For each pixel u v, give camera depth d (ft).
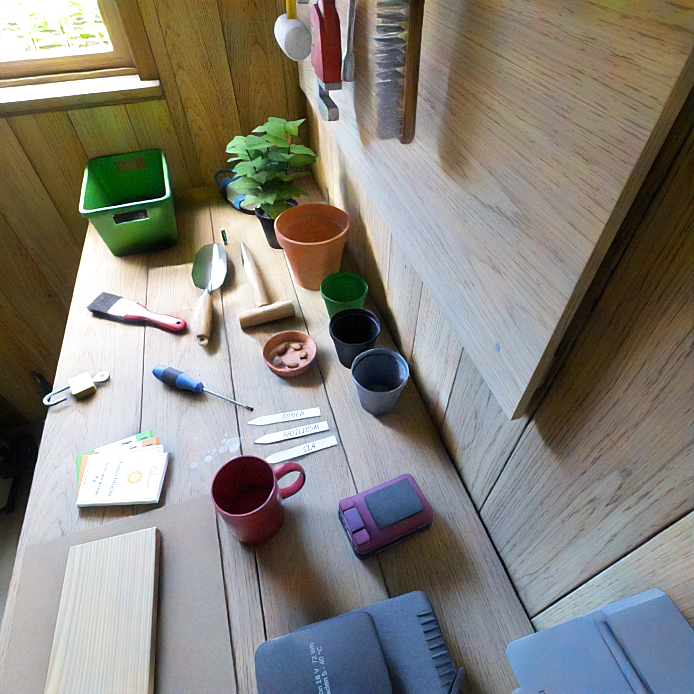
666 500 0.954
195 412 2.380
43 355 5.066
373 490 1.940
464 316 1.499
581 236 0.899
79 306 2.982
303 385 2.490
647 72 0.690
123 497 2.022
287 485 2.088
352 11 1.531
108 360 2.646
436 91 1.356
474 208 1.285
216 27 3.314
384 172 1.973
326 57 1.931
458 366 1.886
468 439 1.940
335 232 3.007
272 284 3.101
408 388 2.462
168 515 1.988
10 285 4.349
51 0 17.505
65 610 1.687
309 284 2.995
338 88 2.011
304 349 2.654
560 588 1.456
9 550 4.698
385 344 2.692
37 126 3.461
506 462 1.646
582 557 1.299
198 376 2.549
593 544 1.235
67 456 2.214
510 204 1.110
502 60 1.022
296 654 1.304
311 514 1.992
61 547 1.903
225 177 4.149
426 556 1.862
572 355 1.151
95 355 2.676
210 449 2.226
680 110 0.748
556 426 1.285
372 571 1.826
